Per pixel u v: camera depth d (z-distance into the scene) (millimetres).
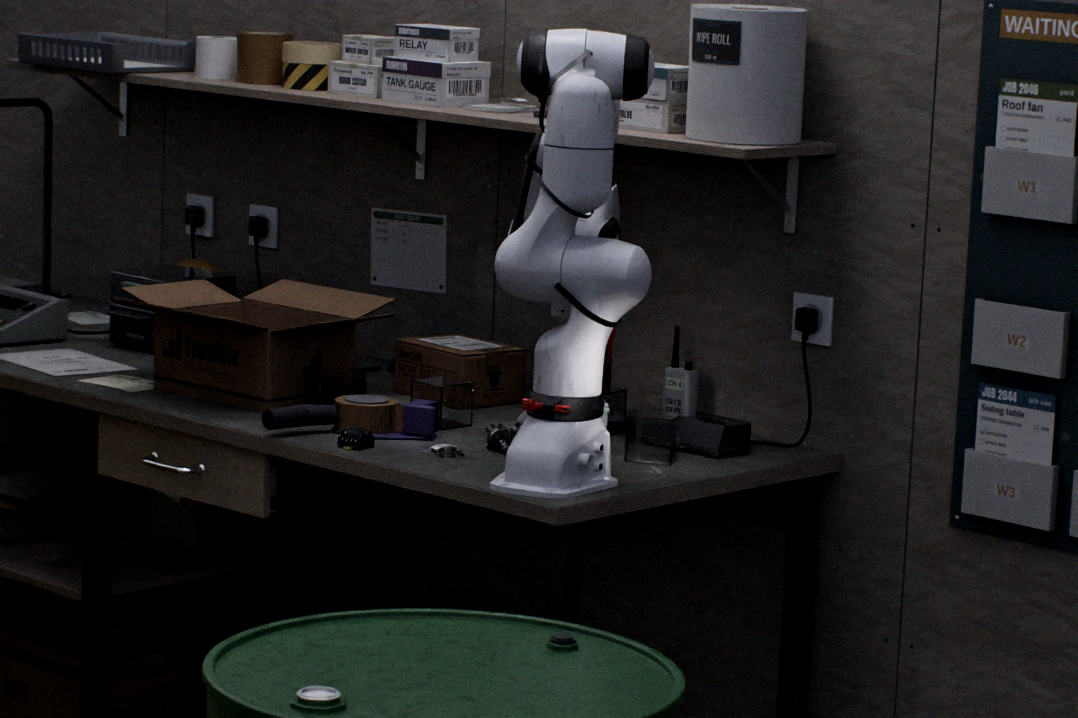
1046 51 4611
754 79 4791
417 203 5631
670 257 5200
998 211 4680
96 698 5373
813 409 5008
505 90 5442
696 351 5178
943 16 4749
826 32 4915
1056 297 4640
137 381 5356
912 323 4848
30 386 5344
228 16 5961
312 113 5814
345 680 3525
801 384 5022
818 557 5031
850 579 4987
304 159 5842
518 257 4582
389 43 5479
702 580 5218
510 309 5485
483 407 5257
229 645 3634
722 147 4770
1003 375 4724
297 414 4912
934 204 4795
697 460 4860
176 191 6126
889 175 4852
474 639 3741
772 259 5040
